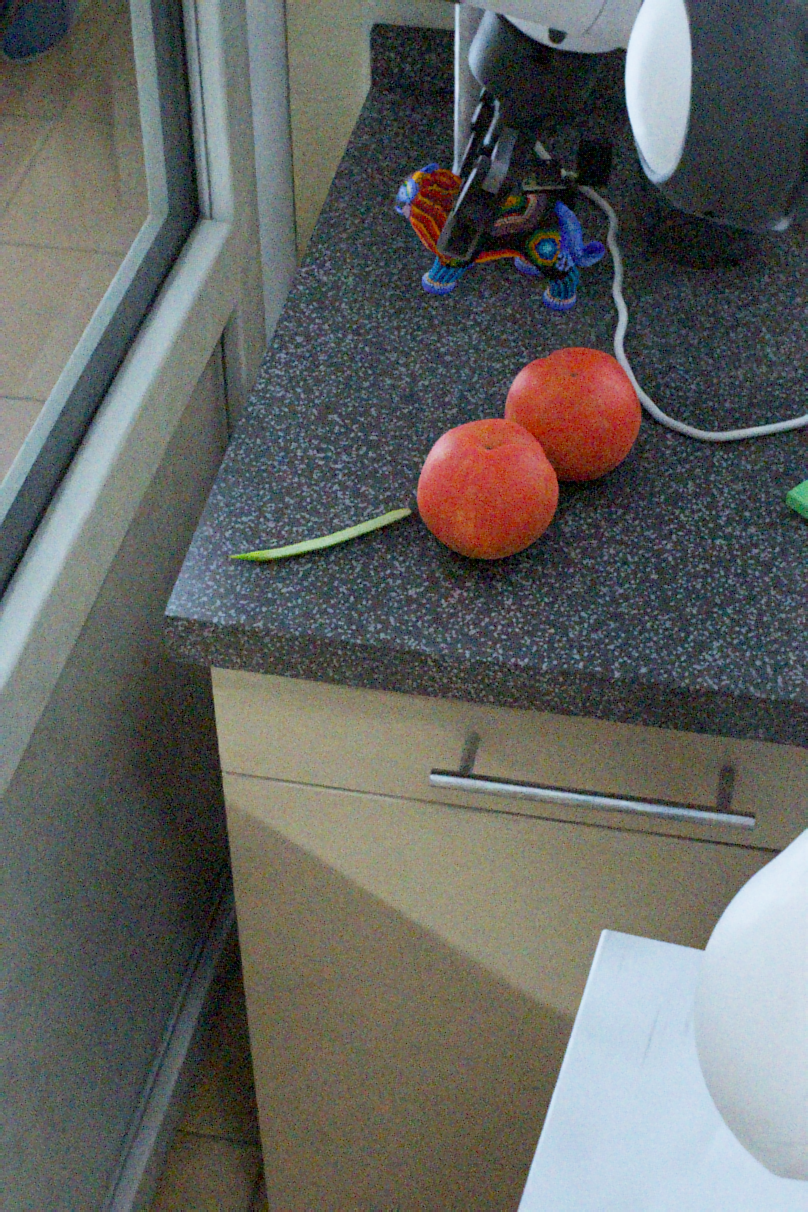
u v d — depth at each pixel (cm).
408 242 156.3
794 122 69.3
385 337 148.5
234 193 174.6
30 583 146.5
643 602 130.2
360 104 174.9
